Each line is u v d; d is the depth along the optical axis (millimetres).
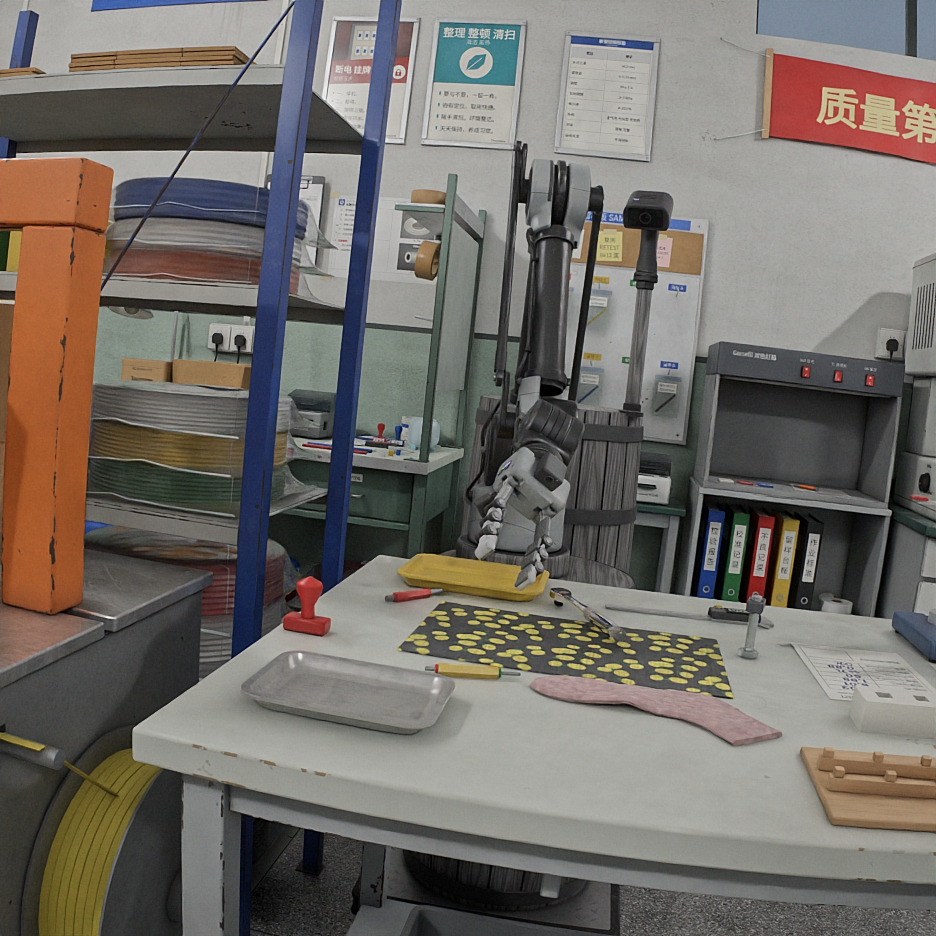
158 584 1189
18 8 3342
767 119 2855
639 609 1200
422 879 1529
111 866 895
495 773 668
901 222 2823
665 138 2944
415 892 1499
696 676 937
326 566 1726
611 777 677
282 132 1251
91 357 1018
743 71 2877
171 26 3224
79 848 908
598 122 2973
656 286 2967
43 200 952
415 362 3154
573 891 1515
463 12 3028
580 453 1806
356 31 3094
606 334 3009
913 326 2681
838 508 2581
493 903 1459
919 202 2806
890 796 641
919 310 2628
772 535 2675
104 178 986
